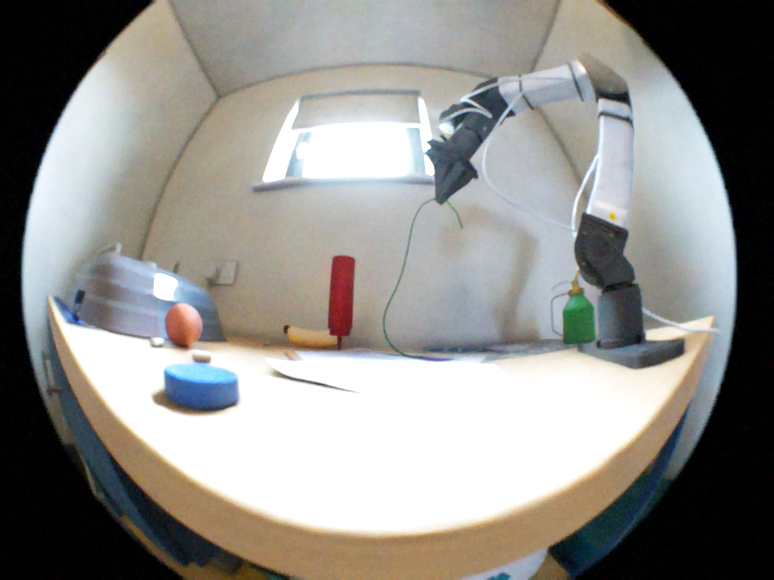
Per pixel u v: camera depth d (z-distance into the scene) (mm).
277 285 695
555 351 274
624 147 115
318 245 724
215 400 74
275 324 665
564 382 111
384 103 931
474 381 163
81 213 269
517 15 424
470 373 195
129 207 608
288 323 665
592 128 573
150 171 701
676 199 201
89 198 303
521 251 708
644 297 435
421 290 683
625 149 114
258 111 948
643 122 231
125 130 391
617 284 139
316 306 677
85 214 299
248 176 814
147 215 759
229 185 809
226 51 681
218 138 912
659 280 350
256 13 466
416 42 846
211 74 820
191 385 67
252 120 927
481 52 827
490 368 215
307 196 772
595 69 95
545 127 900
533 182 785
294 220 750
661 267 338
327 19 655
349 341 651
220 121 964
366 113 911
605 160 144
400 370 210
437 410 104
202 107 942
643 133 263
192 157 893
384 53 951
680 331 82
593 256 158
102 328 116
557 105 765
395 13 631
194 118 913
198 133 959
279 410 93
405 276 694
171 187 847
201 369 90
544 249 709
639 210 431
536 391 109
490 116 305
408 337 650
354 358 295
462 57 907
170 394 62
